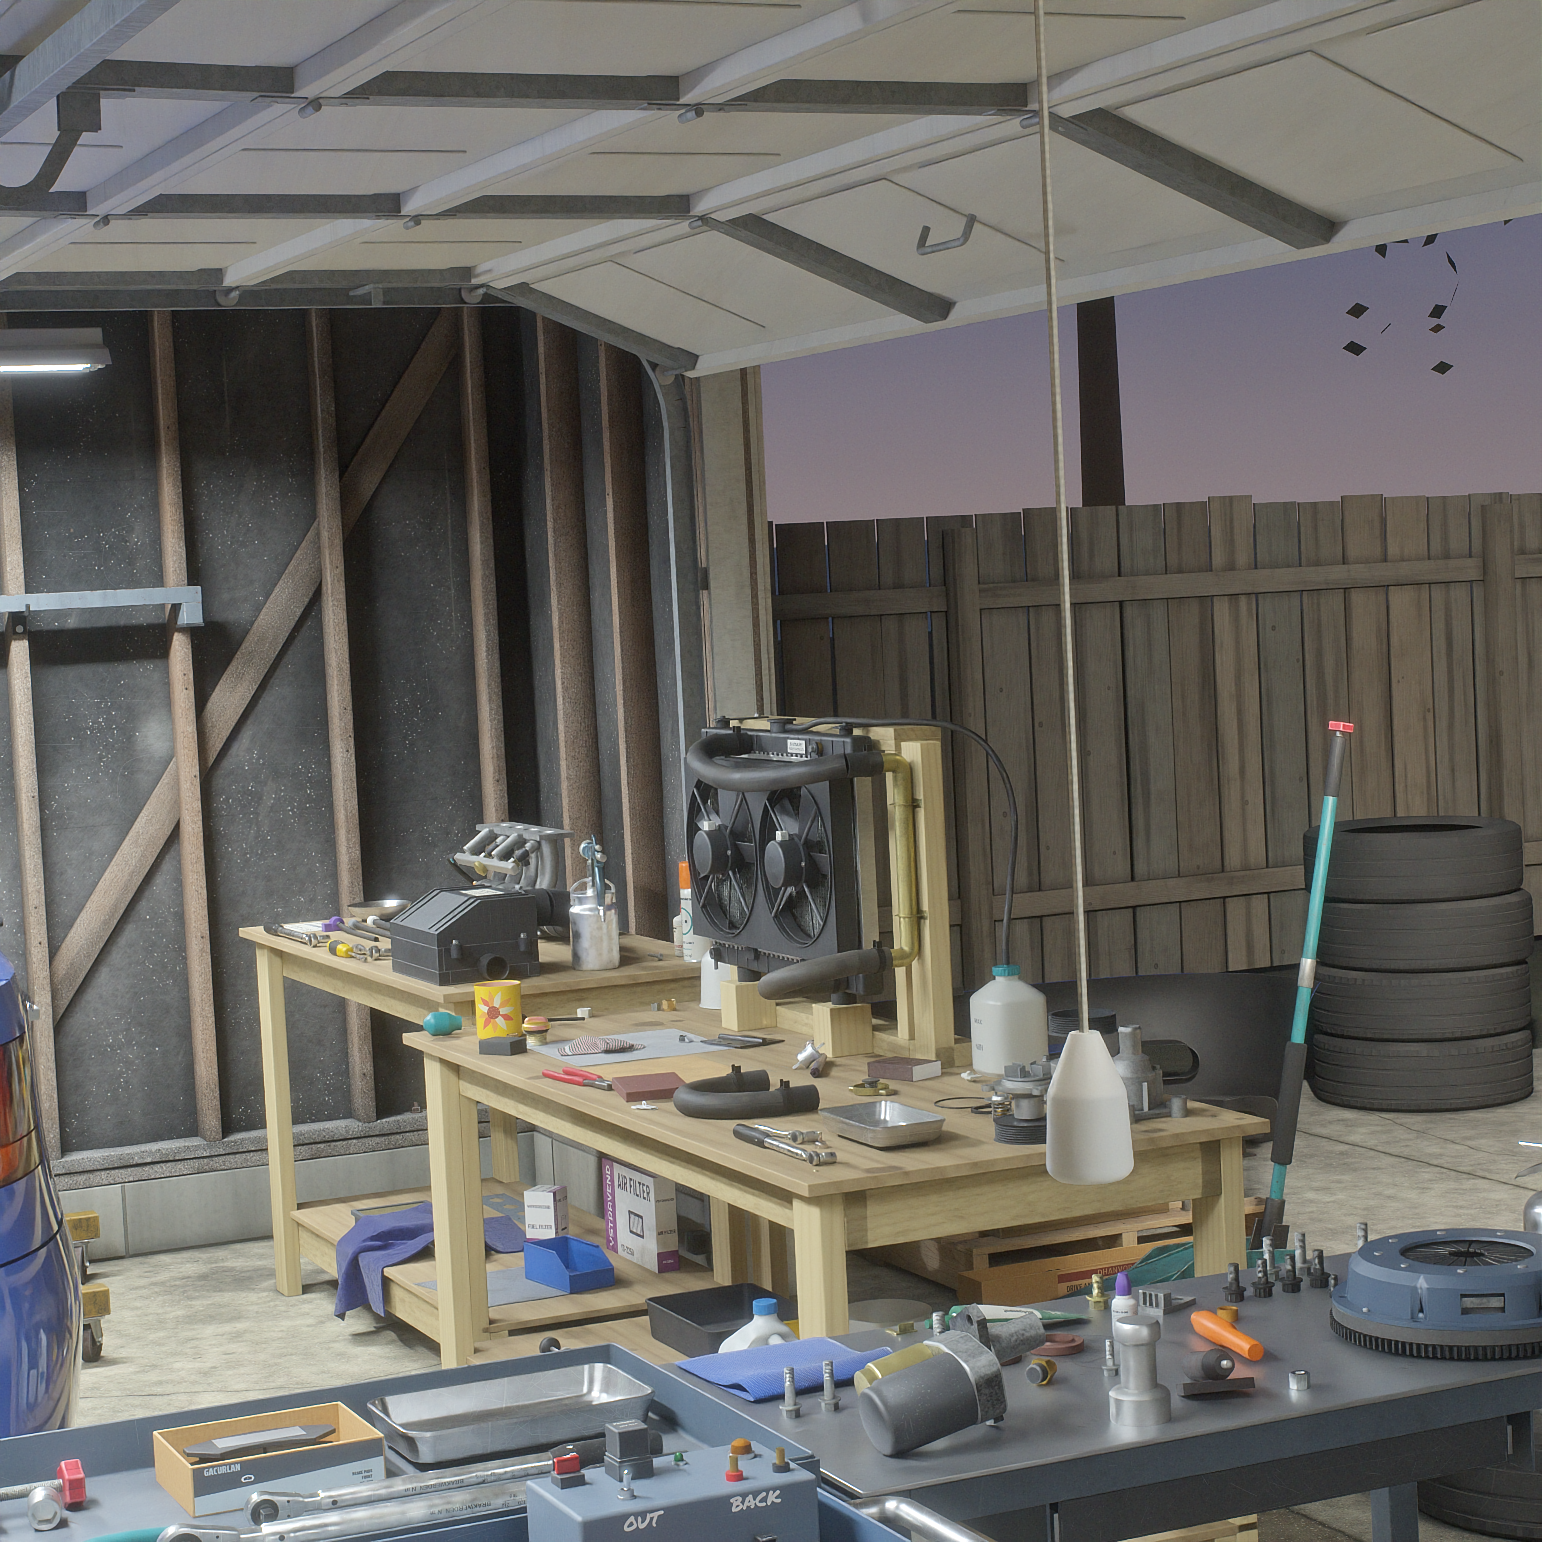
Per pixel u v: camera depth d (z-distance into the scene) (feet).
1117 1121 2.062
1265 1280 10.696
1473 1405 9.602
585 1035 18.947
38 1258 13.104
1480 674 40.953
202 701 26.110
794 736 17.931
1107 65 13.835
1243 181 15.001
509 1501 8.696
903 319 19.405
